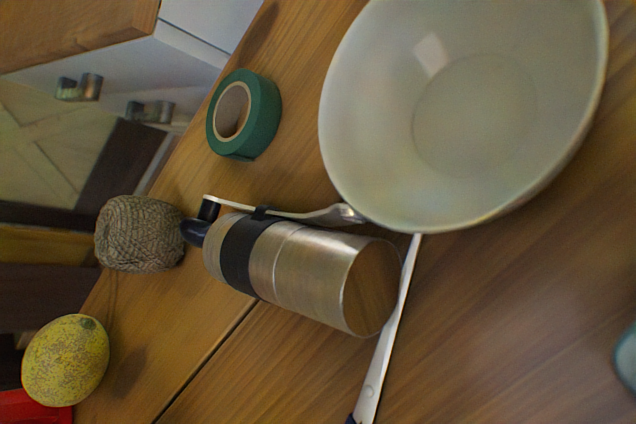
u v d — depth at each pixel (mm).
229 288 317
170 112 752
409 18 211
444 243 209
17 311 1836
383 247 202
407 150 220
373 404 219
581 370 165
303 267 203
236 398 295
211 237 260
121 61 543
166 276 379
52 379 377
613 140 168
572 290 170
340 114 221
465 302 198
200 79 543
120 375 412
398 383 215
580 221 172
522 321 181
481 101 200
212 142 323
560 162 141
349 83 222
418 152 218
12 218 1882
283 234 224
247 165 323
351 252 191
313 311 203
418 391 208
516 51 189
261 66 329
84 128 1759
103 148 1859
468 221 156
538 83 181
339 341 243
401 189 211
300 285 203
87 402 453
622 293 159
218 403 307
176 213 356
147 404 371
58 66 668
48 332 389
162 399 357
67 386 383
